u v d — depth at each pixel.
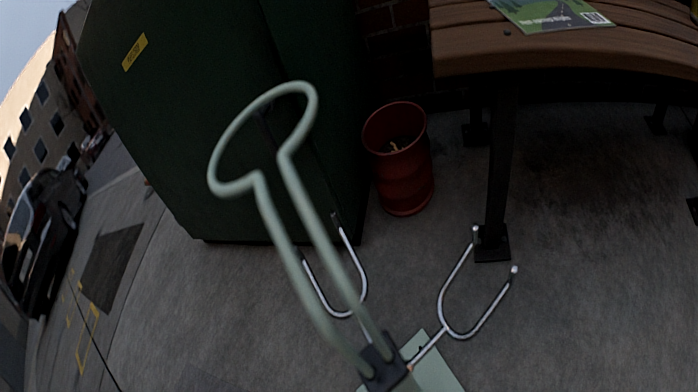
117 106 0.501
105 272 1.239
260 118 0.409
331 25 0.610
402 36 0.827
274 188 0.606
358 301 0.185
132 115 0.518
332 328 0.181
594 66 0.265
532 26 0.304
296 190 0.188
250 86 0.430
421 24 0.788
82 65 0.402
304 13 0.481
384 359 0.265
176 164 0.620
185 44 0.379
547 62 0.287
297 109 0.461
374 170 0.699
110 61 0.400
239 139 0.520
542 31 0.292
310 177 0.559
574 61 0.272
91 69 0.414
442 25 0.385
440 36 0.355
